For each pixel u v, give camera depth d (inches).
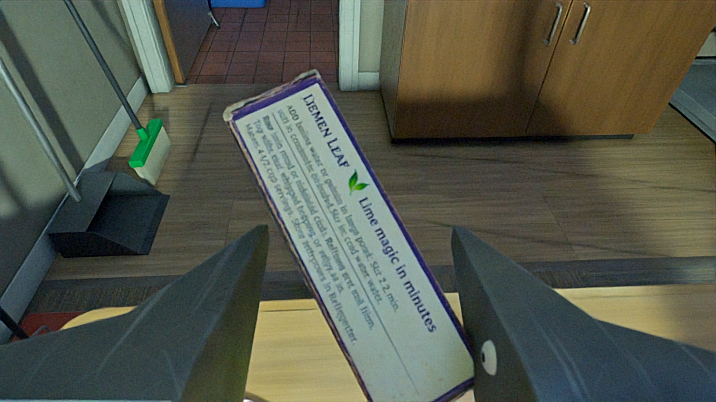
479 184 69.72
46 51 56.46
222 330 3.12
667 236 62.43
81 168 63.65
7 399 2.42
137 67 83.85
